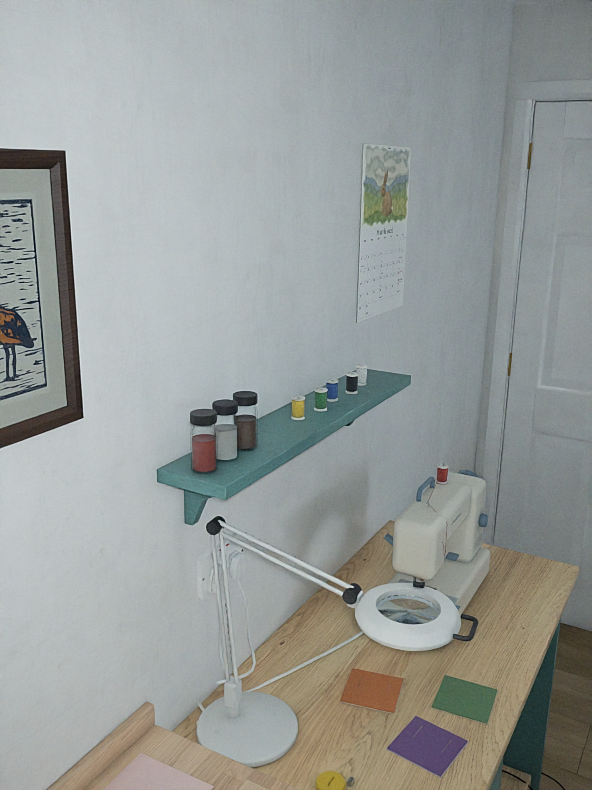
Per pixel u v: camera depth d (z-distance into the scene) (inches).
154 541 51.01
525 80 105.25
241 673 62.63
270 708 57.25
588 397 111.31
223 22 49.14
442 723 57.27
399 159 76.88
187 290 50.05
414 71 77.31
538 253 109.95
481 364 116.60
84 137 40.35
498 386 116.89
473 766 53.17
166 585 52.97
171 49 45.23
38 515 41.52
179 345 50.19
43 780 45.03
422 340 91.55
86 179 40.91
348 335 72.96
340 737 55.72
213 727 55.33
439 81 83.74
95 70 40.32
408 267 83.97
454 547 74.64
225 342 54.84
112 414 45.50
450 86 86.95
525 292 112.17
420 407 94.61
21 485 40.15
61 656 44.78
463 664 64.16
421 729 56.40
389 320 81.45
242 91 52.07
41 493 41.47
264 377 60.38
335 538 77.55
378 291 77.24
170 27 44.87
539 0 102.00
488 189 106.02
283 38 55.50
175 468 50.00
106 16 40.42
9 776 42.56
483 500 75.17
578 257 107.51
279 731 55.04
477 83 95.09
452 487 71.84
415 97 78.54
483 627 69.40
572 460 114.77
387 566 79.86
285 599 69.62
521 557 82.11
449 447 108.27
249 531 61.97
